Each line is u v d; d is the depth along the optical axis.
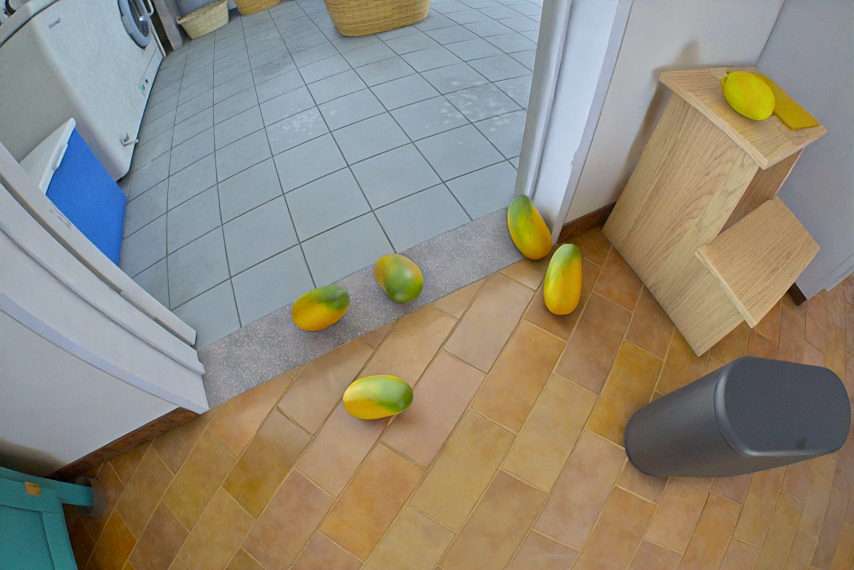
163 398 0.547
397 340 0.755
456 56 1.329
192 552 0.518
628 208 0.762
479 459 0.646
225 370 0.713
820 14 0.372
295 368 0.722
